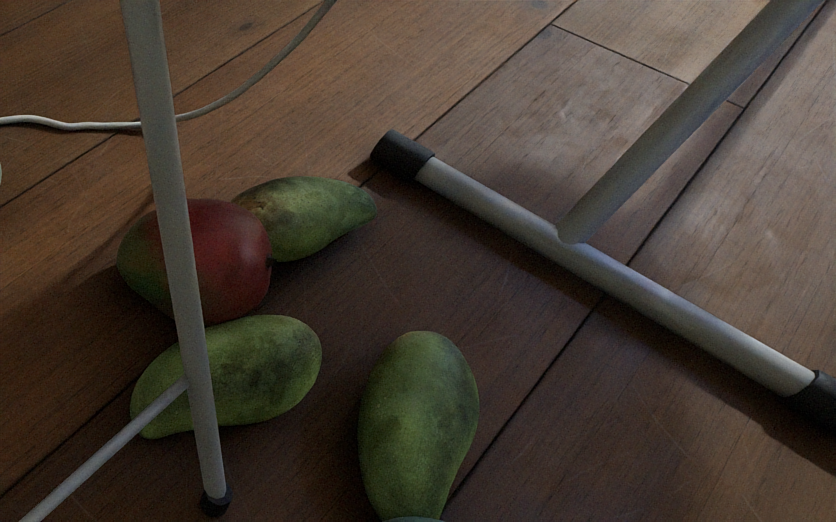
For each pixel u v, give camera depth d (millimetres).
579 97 688
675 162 631
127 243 507
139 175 618
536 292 541
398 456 413
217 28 757
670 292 510
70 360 502
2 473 450
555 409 480
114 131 654
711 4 790
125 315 526
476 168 625
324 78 704
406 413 421
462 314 528
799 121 667
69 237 573
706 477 451
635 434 469
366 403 445
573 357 505
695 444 465
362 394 486
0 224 582
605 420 475
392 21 767
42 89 691
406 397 426
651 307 511
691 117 499
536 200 601
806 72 714
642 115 671
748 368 483
